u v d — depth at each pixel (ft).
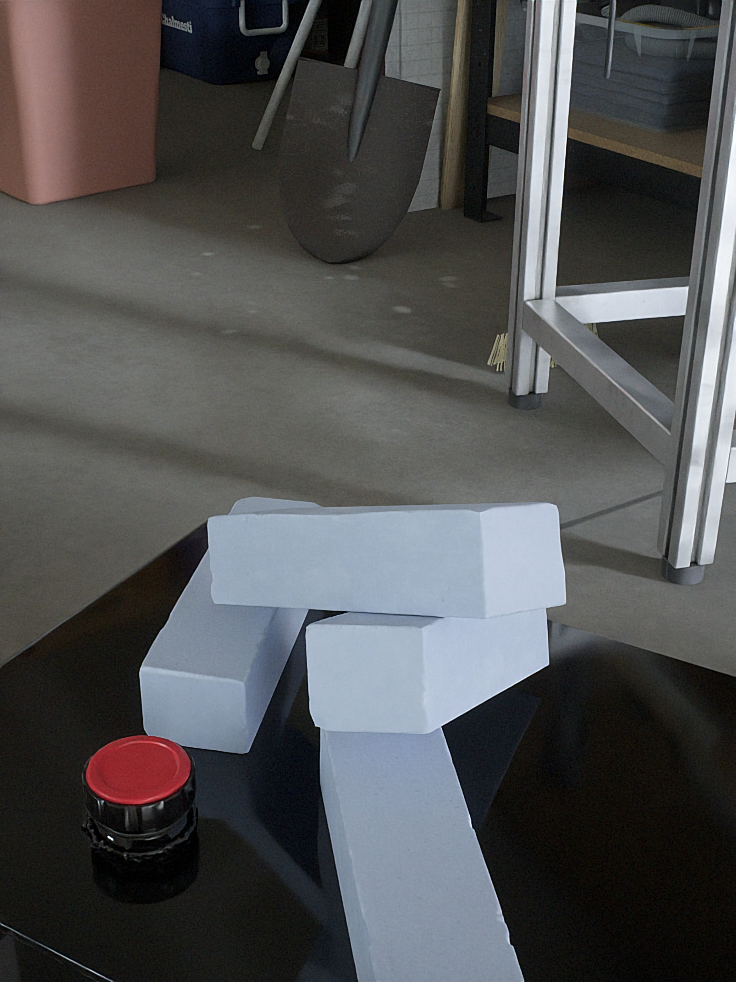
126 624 1.873
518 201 4.979
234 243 7.152
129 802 1.434
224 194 8.003
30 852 1.470
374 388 5.455
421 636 1.339
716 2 8.075
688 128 6.780
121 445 4.962
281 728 1.671
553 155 4.827
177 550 2.055
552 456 4.921
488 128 7.283
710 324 3.729
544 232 4.978
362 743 1.473
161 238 7.220
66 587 4.085
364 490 4.668
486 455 4.922
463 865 1.310
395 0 6.669
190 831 1.497
